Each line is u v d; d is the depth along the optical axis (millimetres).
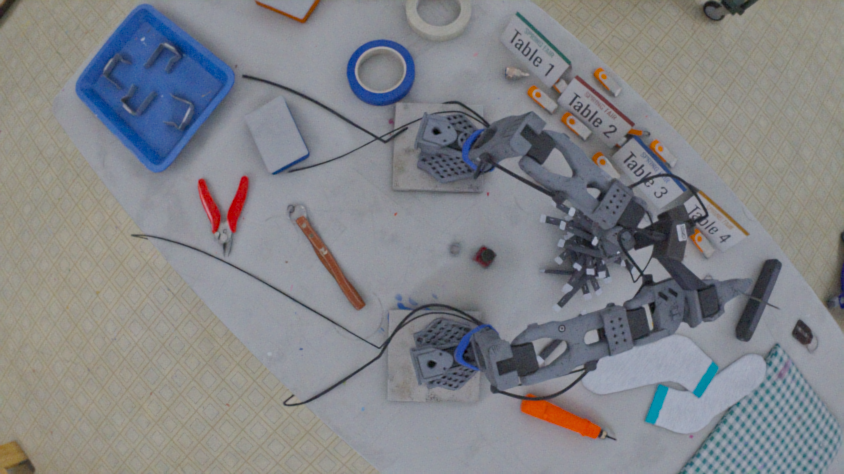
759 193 1600
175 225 844
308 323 830
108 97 864
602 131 847
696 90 1635
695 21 1663
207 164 855
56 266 1568
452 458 809
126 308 1556
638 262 840
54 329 1546
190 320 1555
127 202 848
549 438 812
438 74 870
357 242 842
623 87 870
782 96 1638
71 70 1641
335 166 854
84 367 1535
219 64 842
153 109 861
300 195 850
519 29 833
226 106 865
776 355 810
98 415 1519
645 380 815
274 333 828
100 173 854
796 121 1629
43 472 1490
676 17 1663
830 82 1650
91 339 1545
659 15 1663
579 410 816
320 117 863
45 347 1539
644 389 819
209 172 853
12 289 1559
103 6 1667
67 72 1640
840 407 811
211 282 835
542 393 819
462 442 812
